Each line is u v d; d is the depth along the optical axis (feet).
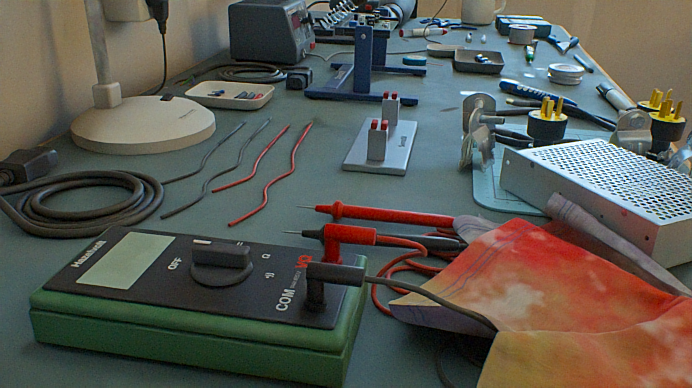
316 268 0.950
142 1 2.313
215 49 3.467
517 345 0.935
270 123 2.245
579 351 0.954
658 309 1.154
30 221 1.439
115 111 2.042
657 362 0.998
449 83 2.888
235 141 2.055
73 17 2.146
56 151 1.921
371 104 2.517
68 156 1.885
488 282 1.226
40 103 2.019
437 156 1.979
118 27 2.442
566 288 1.222
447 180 1.797
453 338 1.097
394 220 1.494
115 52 2.440
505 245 1.323
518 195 1.665
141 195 1.569
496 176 1.810
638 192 1.465
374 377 1.011
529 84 2.919
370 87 2.774
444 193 1.710
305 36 3.231
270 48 3.075
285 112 2.378
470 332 1.053
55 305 1.006
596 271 1.261
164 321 0.975
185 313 0.978
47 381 0.979
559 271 1.272
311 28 3.370
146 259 1.109
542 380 0.924
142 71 2.670
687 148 1.752
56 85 2.093
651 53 7.476
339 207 1.508
